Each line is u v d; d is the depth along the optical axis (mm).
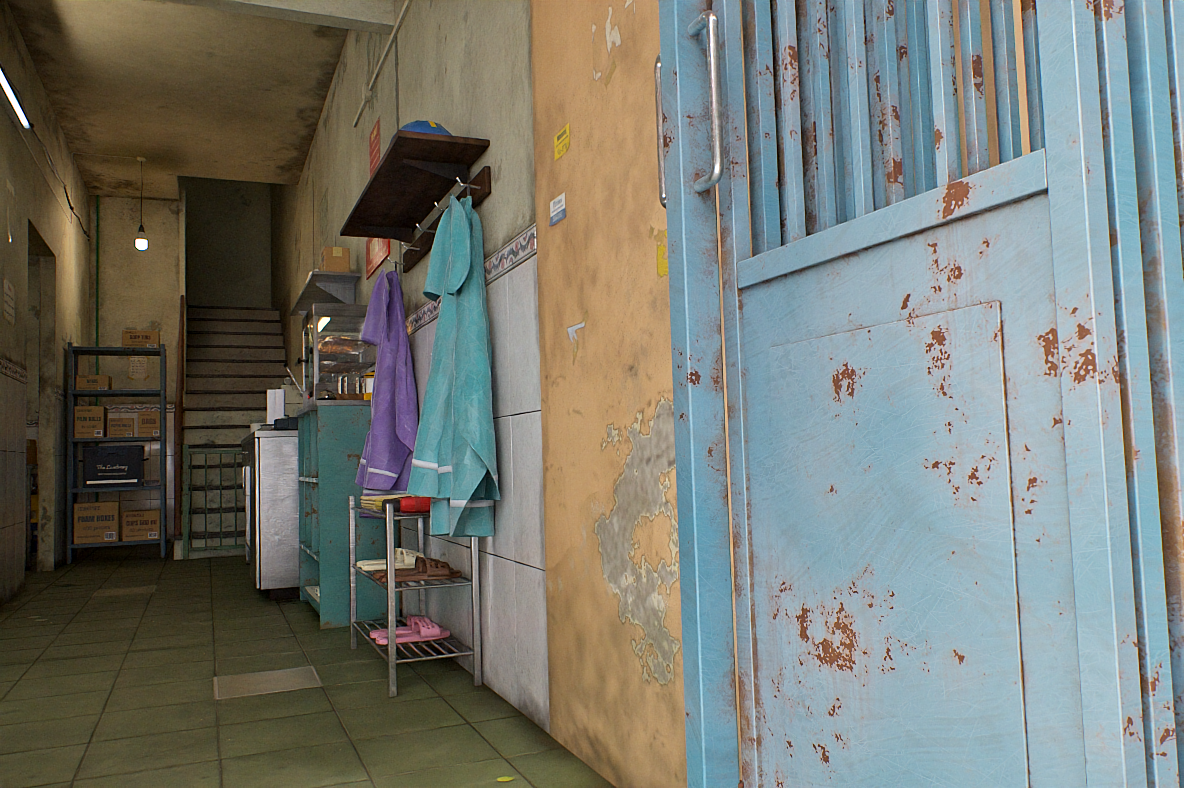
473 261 2629
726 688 988
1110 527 595
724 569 997
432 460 2562
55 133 6439
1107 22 629
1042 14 639
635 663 1791
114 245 8405
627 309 1819
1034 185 647
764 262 952
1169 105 648
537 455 2318
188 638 3656
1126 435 615
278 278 10453
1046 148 636
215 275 11346
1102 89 630
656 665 1705
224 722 2440
